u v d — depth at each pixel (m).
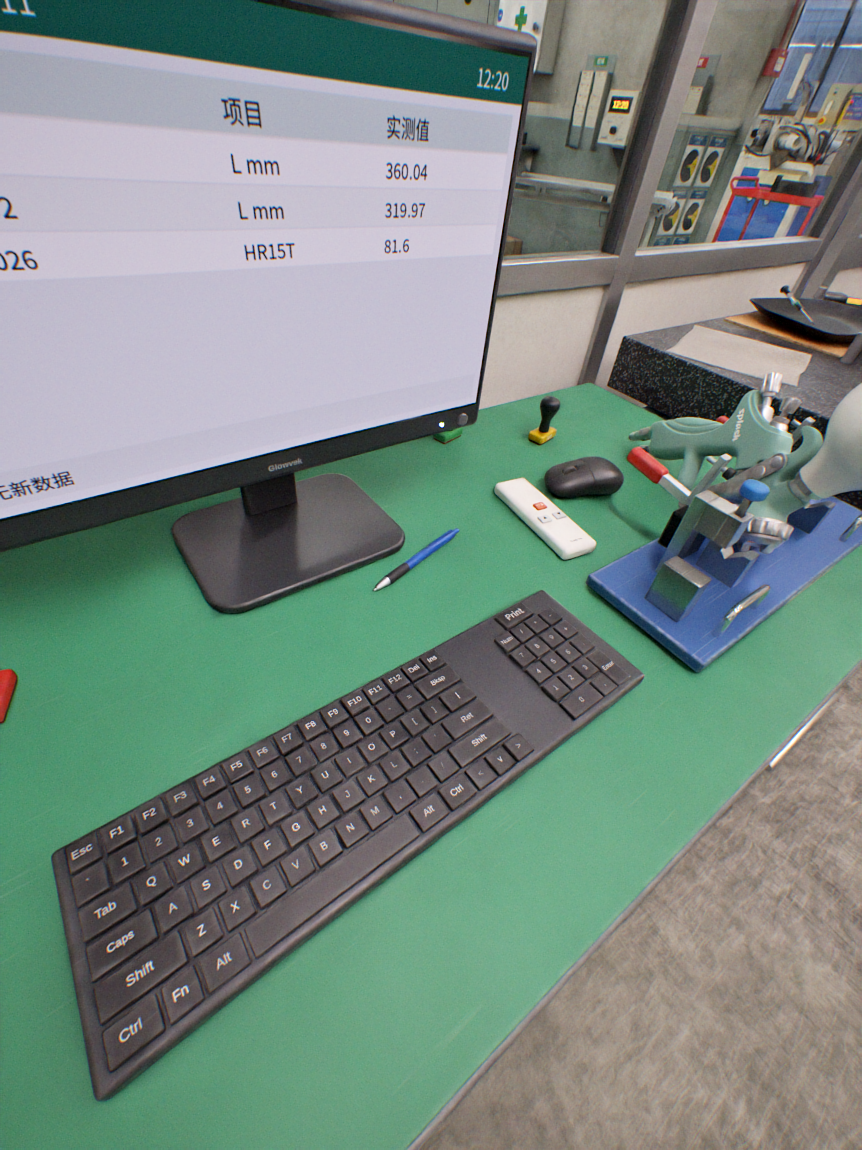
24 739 0.371
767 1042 0.869
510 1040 0.276
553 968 0.298
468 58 0.369
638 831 0.360
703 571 0.550
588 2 2.871
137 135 0.294
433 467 0.697
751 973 0.936
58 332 0.326
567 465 0.666
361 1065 0.262
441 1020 0.277
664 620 0.490
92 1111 0.244
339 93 0.336
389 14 0.329
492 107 0.399
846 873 1.079
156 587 0.492
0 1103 0.244
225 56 0.295
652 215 2.304
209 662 0.434
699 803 0.379
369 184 0.380
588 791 0.378
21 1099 0.245
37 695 0.398
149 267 0.333
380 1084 0.258
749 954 0.957
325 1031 0.270
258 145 0.328
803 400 0.790
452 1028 0.275
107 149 0.290
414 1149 0.246
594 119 3.022
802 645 0.509
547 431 0.770
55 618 0.454
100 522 0.417
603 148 3.069
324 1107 0.251
